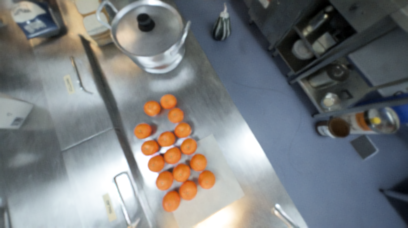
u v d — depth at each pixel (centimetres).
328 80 117.1
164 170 44.2
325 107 122.2
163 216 41.2
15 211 40.5
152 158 41.1
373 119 108.0
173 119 43.8
